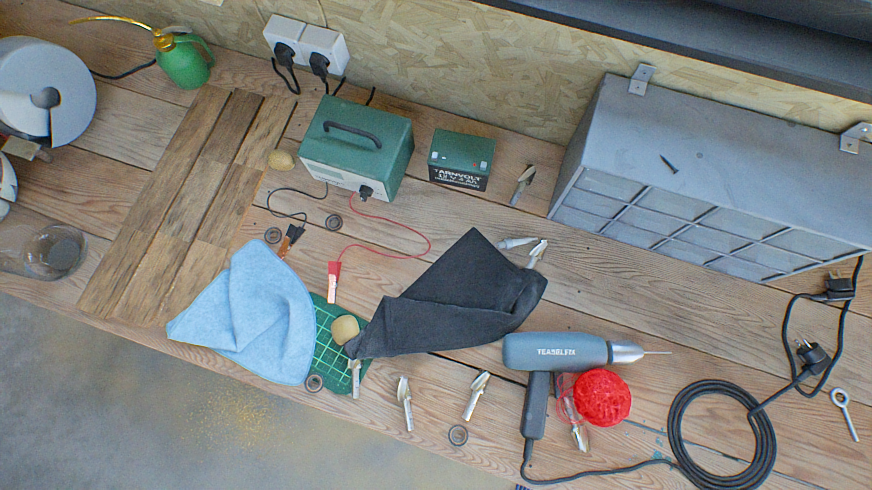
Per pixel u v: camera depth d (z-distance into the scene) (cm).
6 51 74.6
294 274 85.0
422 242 86.8
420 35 76.2
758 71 57.2
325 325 82.3
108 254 86.1
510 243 84.4
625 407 70.6
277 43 84.0
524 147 92.1
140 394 166.0
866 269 84.0
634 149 65.2
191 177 90.3
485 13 67.1
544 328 81.9
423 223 87.9
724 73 63.0
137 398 165.7
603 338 81.3
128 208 89.8
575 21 59.2
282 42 83.3
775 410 77.4
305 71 99.4
